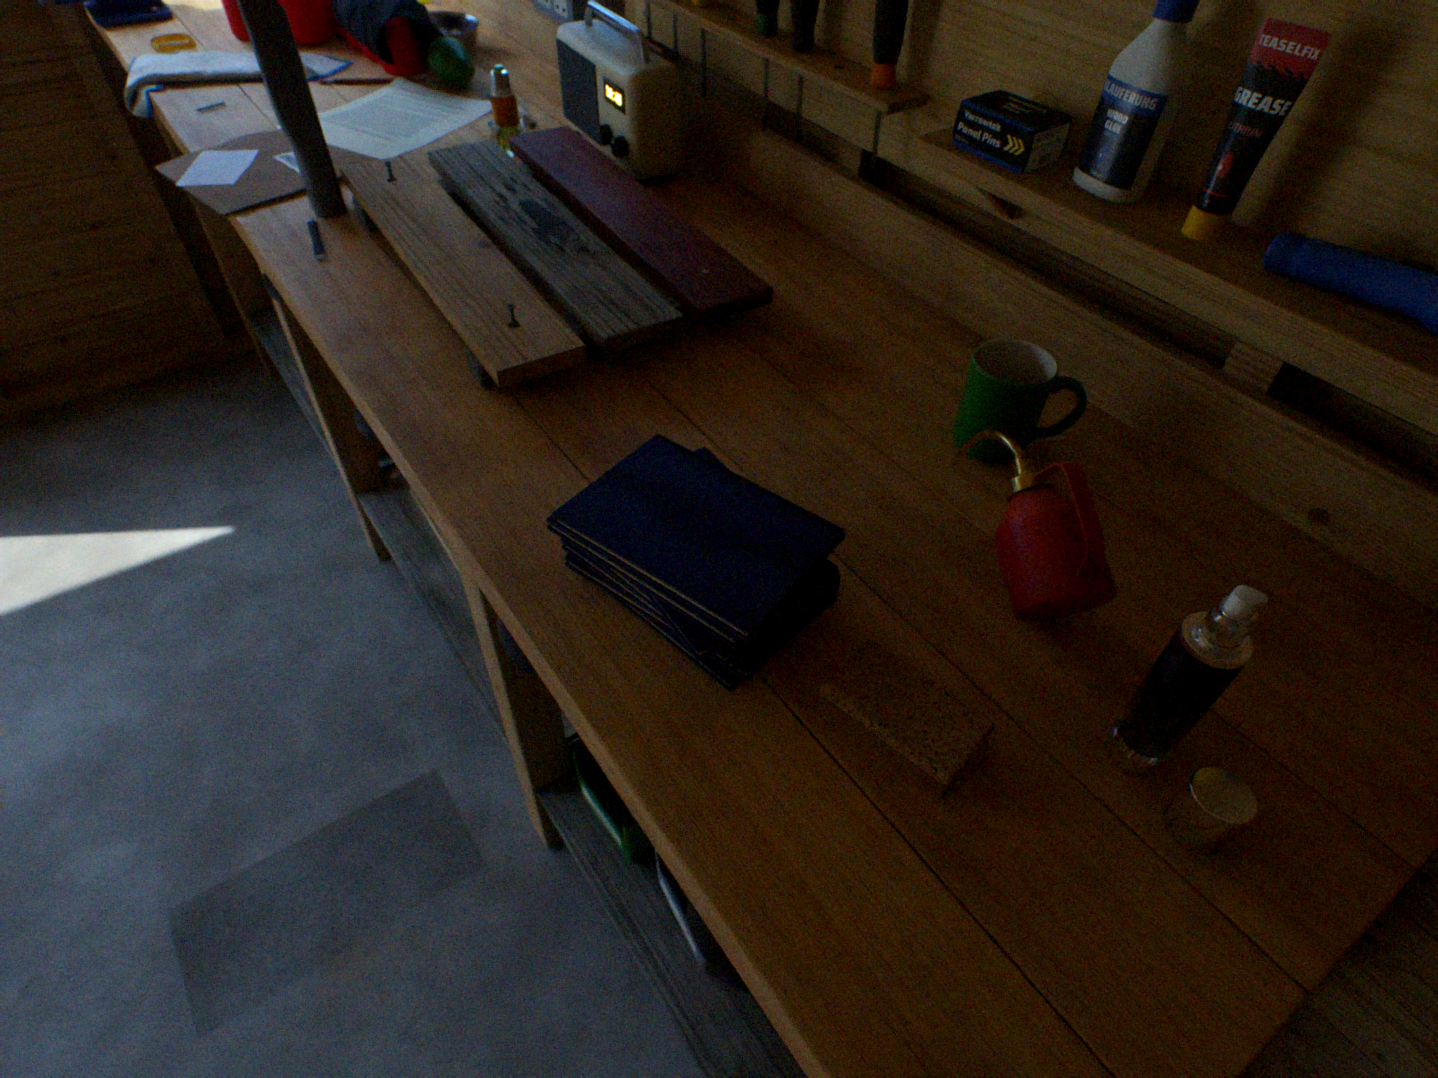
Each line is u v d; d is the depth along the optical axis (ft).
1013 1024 1.609
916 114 3.132
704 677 2.129
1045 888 1.789
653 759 1.965
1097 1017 1.623
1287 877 1.827
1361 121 2.077
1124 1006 1.638
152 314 7.614
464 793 5.063
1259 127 2.100
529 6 5.129
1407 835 1.905
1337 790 1.975
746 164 4.031
